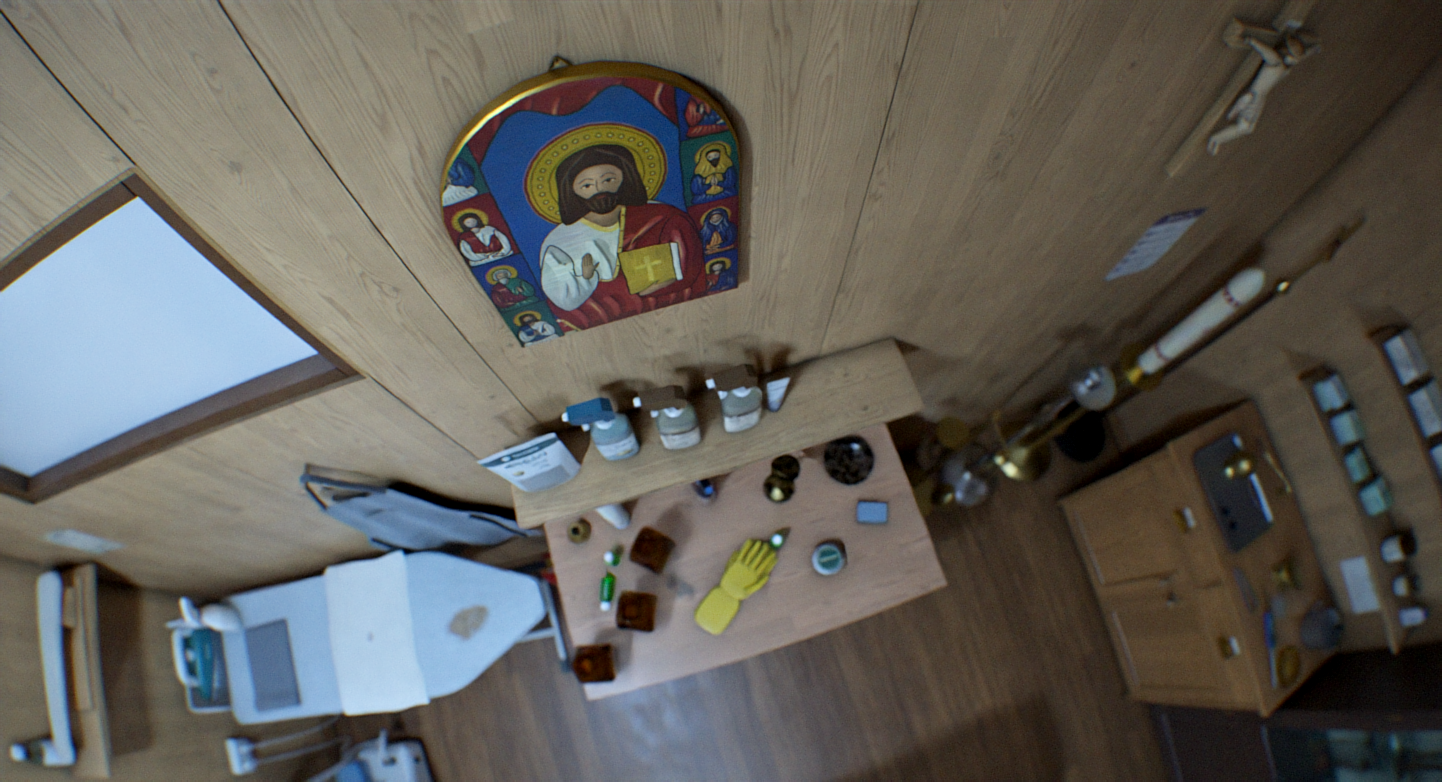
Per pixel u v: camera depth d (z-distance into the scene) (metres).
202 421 0.739
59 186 0.308
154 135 0.337
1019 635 2.289
